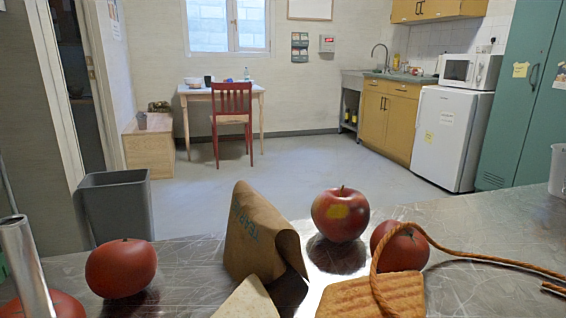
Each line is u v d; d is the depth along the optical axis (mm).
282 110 4206
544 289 335
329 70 4225
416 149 2932
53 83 1393
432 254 391
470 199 540
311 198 2529
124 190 1540
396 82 3150
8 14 1191
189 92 3098
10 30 1208
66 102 1522
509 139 2219
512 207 514
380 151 3638
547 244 414
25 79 1271
